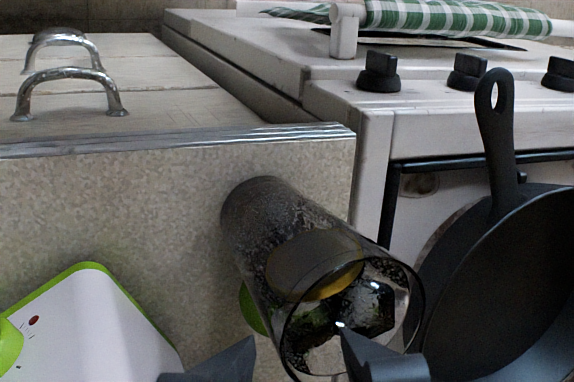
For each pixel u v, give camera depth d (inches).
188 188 15.40
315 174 16.78
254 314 15.68
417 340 18.02
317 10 33.70
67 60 30.23
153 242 15.59
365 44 28.80
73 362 11.16
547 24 26.64
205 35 34.10
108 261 15.27
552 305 22.81
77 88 23.98
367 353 8.50
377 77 19.82
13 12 43.19
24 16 43.63
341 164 17.00
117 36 40.25
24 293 14.66
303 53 24.40
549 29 26.76
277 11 31.09
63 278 14.14
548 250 21.32
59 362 11.37
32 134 17.61
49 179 13.85
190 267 16.32
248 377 9.52
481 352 22.04
